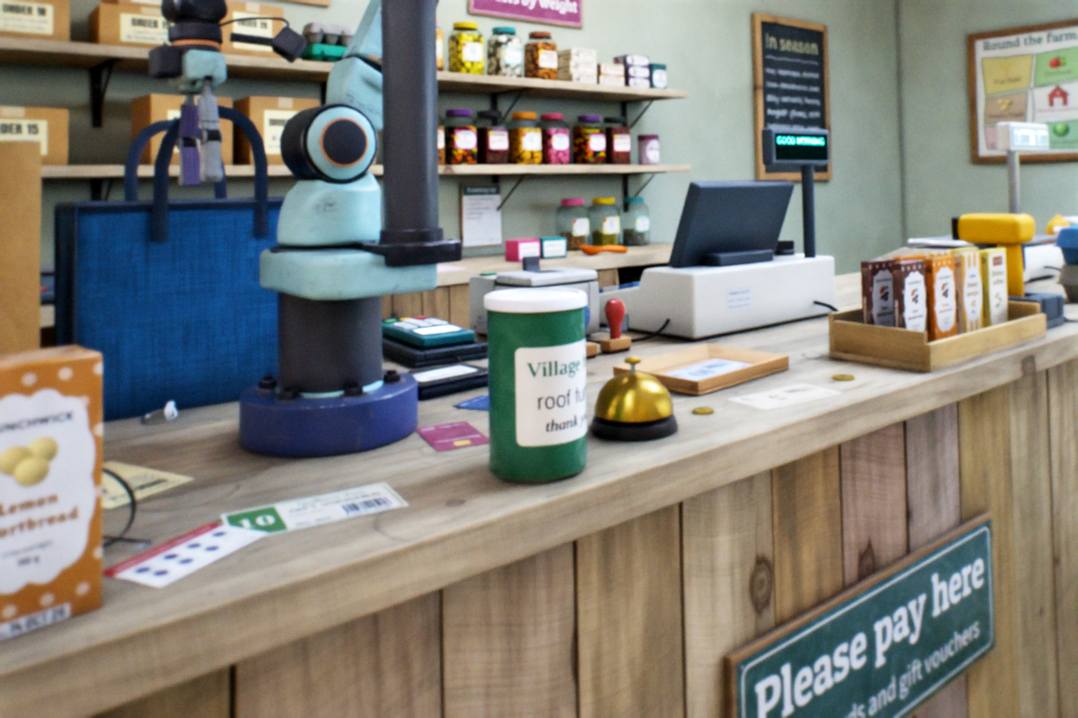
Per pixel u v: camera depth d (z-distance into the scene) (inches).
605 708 29.25
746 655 33.31
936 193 207.89
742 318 55.52
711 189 55.34
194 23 31.01
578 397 29.05
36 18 89.41
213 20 31.71
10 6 87.92
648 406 33.01
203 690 21.11
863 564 39.42
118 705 19.09
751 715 33.33
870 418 38.51
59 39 90.70
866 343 45.83
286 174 103.47
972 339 46.02
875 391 39.61
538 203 141.66
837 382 41.52
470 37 125.07
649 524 30.89
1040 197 189.91
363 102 35.07
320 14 118.80
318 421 31.52
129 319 37.65
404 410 33.72
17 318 34.86
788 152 59.66
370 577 22.99
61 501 19.84
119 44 93.88
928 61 209.68
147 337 37.98
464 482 28.51
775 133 58.81
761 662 33.83
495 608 26.61
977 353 46.32
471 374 41.79
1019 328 49.67
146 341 37.95
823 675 36.36
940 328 47.50
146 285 38.07
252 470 30.20
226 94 110.29
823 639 36.46
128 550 23.62
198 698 21.03
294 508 26.43
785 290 58.50
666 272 54.48
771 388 40.58
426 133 32.47
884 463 40.86
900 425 41.89
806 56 189.56
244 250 40.52
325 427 31.57
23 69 96.23
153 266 38.26
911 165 212.79
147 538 24.46
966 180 202.39
